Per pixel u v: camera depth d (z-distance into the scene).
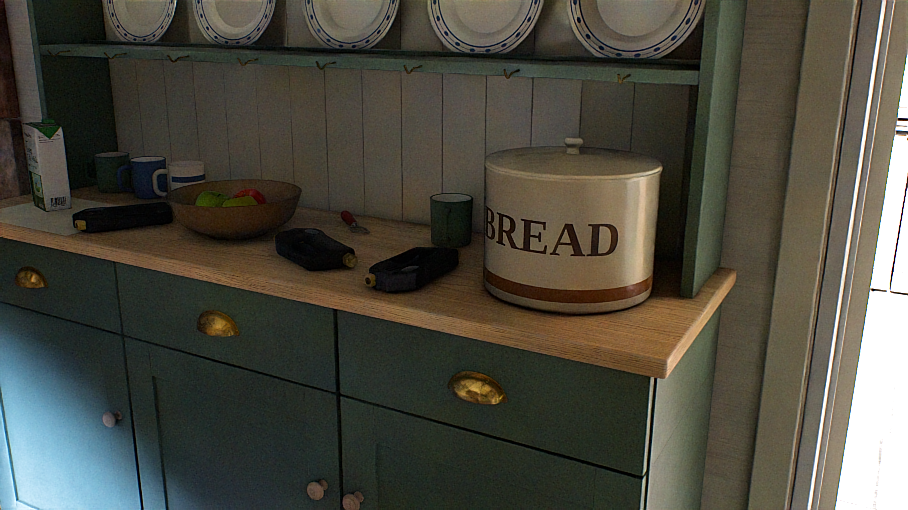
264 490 1.577
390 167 1.780
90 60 2.082
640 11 1.423
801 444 1.533
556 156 1.287
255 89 1.911
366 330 1.345
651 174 1.229
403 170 1.766
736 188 1.477
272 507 1.578
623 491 1.184
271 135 1.921
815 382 1.493
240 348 1.502
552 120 1.572
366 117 1.779
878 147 1.534
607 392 1.158
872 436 2.686
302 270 1.454
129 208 1.763
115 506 1.836
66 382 1.811
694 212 1.287
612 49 1.440
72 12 2.019
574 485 1.223
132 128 2.145
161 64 2.038
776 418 1.520
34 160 1.842
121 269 1.612
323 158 1.863
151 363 1.638
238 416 1.562
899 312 3.813
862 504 2.313
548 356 1.190
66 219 1.794
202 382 1.576
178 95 2.035
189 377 1.592
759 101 1.423
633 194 1.213
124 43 1.986
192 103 2.019
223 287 1.484
